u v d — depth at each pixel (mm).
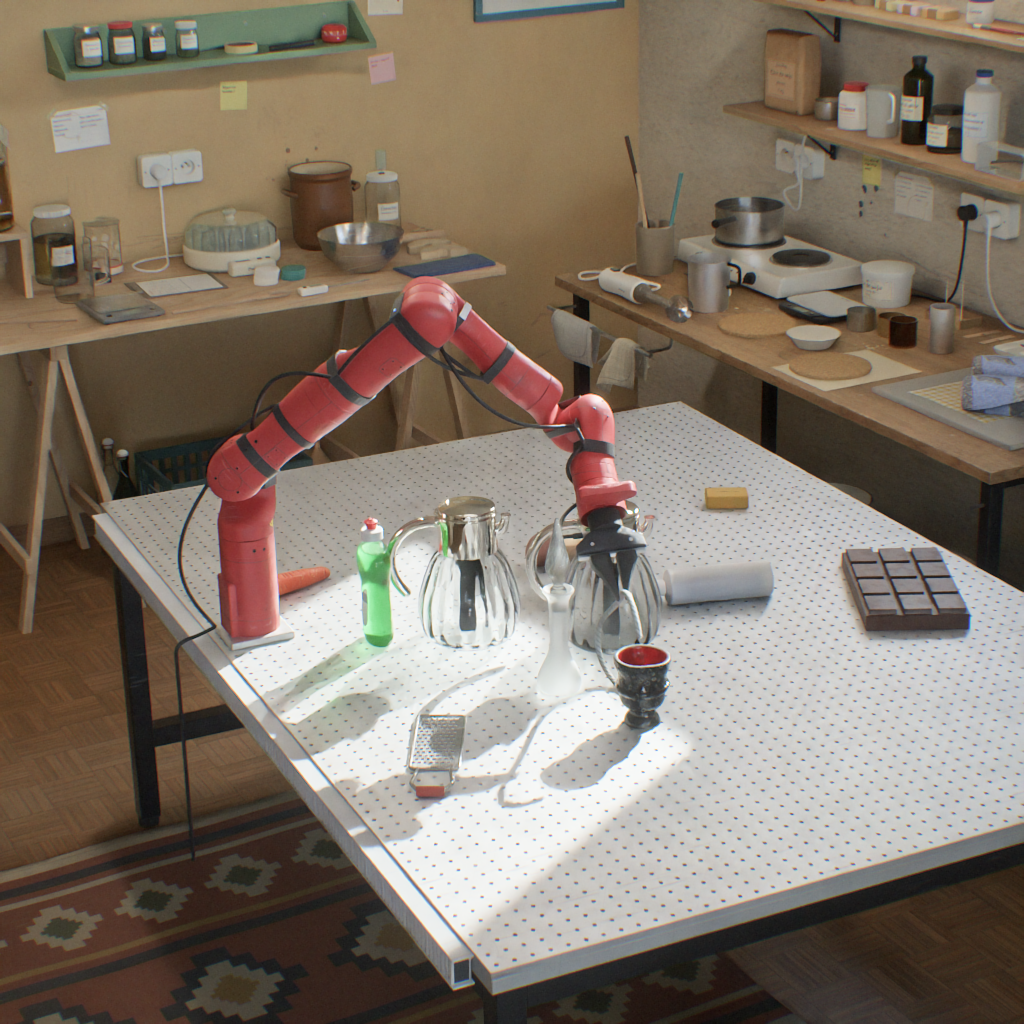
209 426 5963
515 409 6422
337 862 4213
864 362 4674
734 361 4771
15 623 5344
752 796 3004
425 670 3412
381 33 5834
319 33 5738
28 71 5413
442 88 5973
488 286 6244
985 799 2980
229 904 4077
